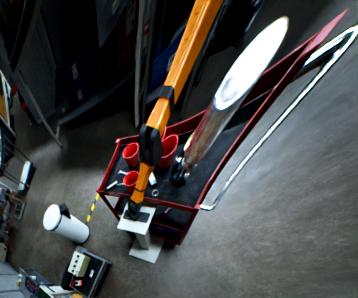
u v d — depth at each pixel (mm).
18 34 1211
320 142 764
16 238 3294
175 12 959
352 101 746
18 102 2735
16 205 3111
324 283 764
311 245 769
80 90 1403
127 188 682
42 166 2424
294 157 790
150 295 1470
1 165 2082
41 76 1797
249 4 320
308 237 771
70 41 1268
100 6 958
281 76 408
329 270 755
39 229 2602
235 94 312
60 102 1634
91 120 1616
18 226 3189
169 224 875
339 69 767
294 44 827
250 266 907
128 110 1314
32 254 2834
